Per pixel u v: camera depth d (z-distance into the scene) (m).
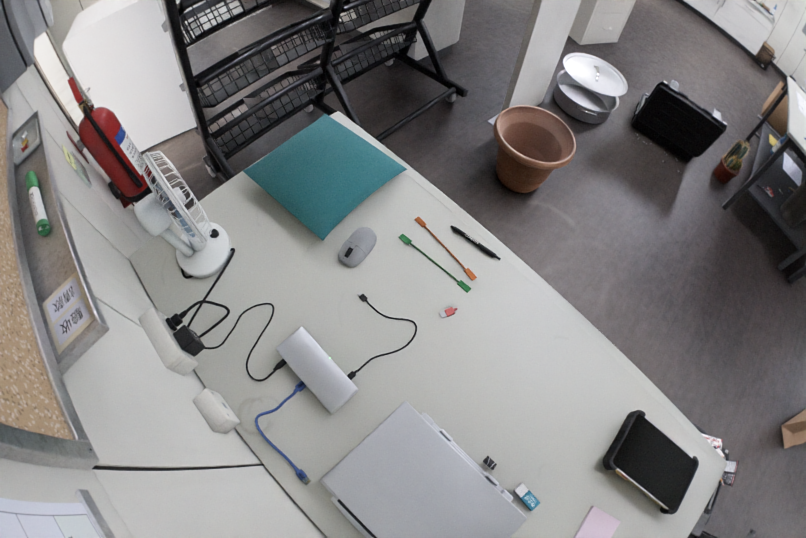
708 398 1.468
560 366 0.766
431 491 0.619
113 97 1.522
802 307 1.717
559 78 2.213
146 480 0.286
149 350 0.559
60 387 0.232
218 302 0.785
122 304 0.576
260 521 0.443
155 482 0.298
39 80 0.751
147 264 0.812
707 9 3.344
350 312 0.794
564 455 0.688
